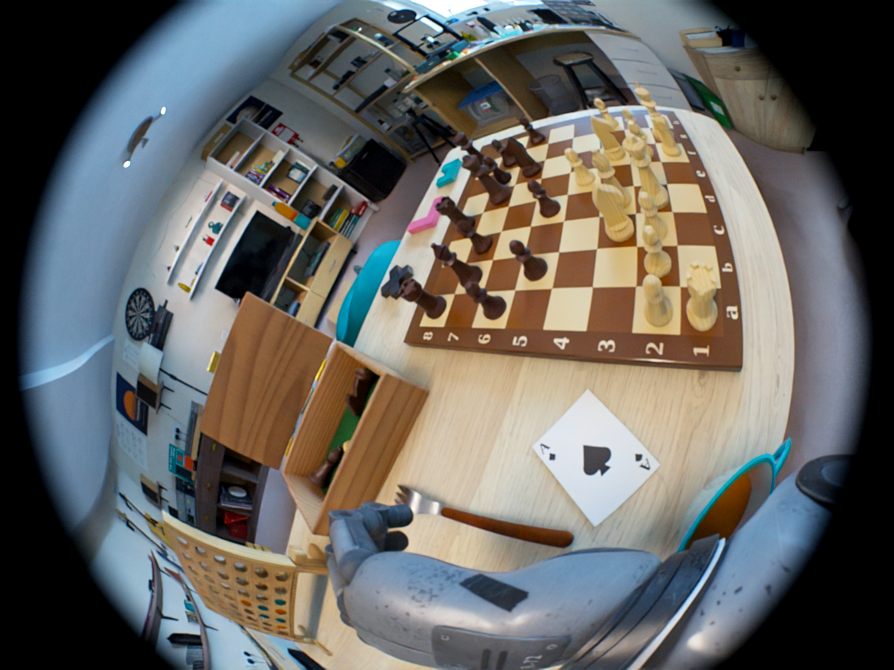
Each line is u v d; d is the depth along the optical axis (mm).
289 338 381
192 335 2102
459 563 231
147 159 612
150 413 1718
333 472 390
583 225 280
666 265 200
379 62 1885
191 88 392
